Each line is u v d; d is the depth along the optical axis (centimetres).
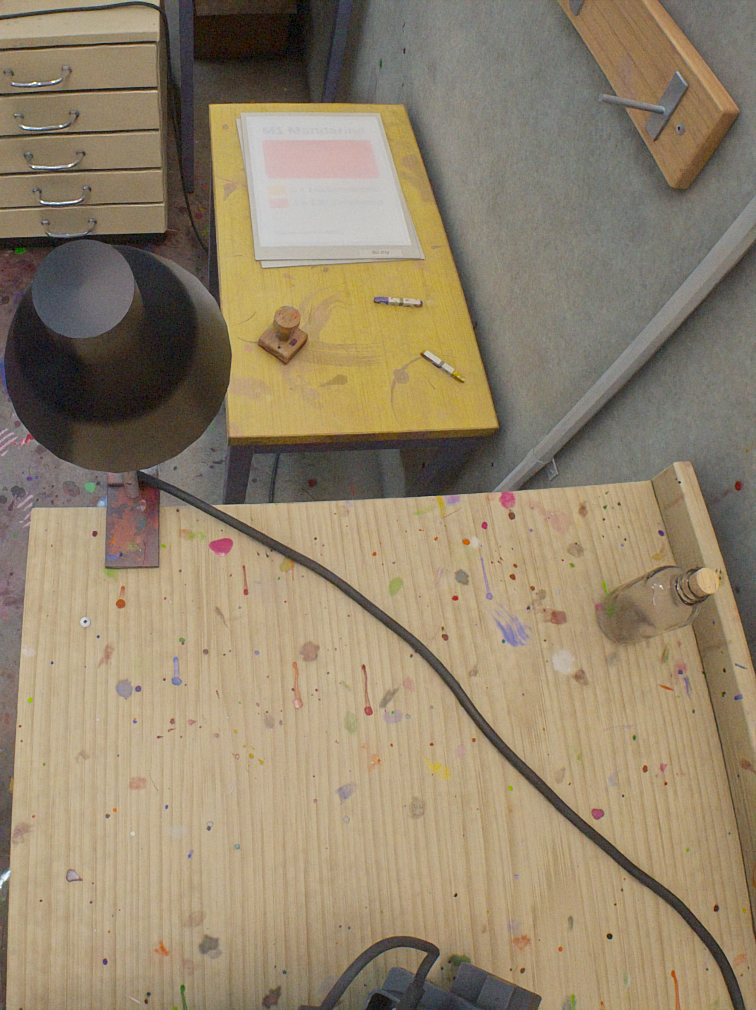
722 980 30.0
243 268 94.9
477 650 42.4
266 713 40.8
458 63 92.6
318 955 33.2
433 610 43.9
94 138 139.8
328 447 85.8
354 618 43.8
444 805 37.4
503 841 36.1
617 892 33.8
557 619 43.2
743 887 32.9
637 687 40.4
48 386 32.4
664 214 51.3
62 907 34.8
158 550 46.0
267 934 34.0
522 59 73.8
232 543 46.7
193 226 166.5
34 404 34.3
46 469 143.7
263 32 210.3
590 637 42.4
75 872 35.9
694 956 31.1
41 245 174.9
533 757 38.6
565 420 64.6
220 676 42.1
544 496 47.9
